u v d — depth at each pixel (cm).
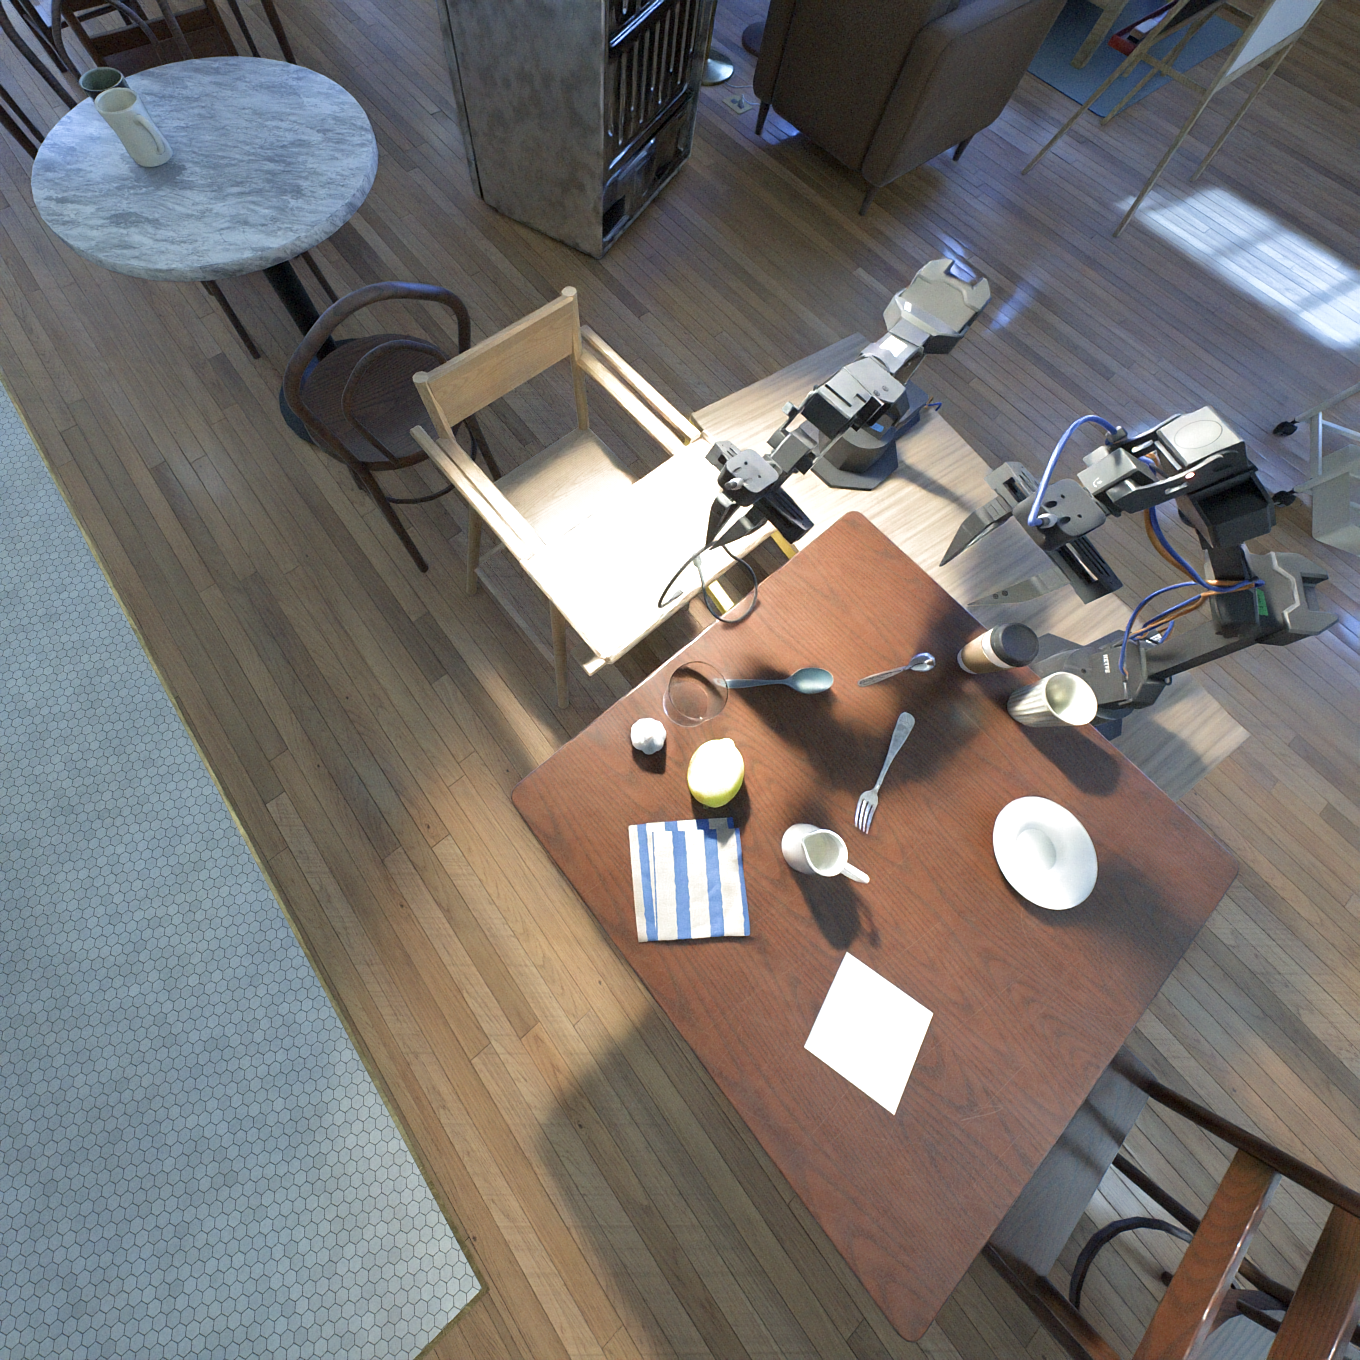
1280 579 58.1
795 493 109.2
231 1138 120.2
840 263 221.2
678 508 90.7
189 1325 110.0
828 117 213.6
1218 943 141.4
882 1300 60.0
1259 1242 121.1
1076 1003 70.4
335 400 133.5
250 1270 113.1
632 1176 120.7
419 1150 120.8
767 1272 116.2
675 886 72.8
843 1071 66.8
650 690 82.2
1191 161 253.5
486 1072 126.0
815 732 81.0
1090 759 81.3
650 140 202.1
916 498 110.0
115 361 190.3
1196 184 247.7
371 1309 111.8
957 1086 66.9
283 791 144.9
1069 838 75.8
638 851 74.3
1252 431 199.9
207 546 168.0
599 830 75.2
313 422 104.0
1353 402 206.7
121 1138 119.4
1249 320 219.4
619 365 100.1
